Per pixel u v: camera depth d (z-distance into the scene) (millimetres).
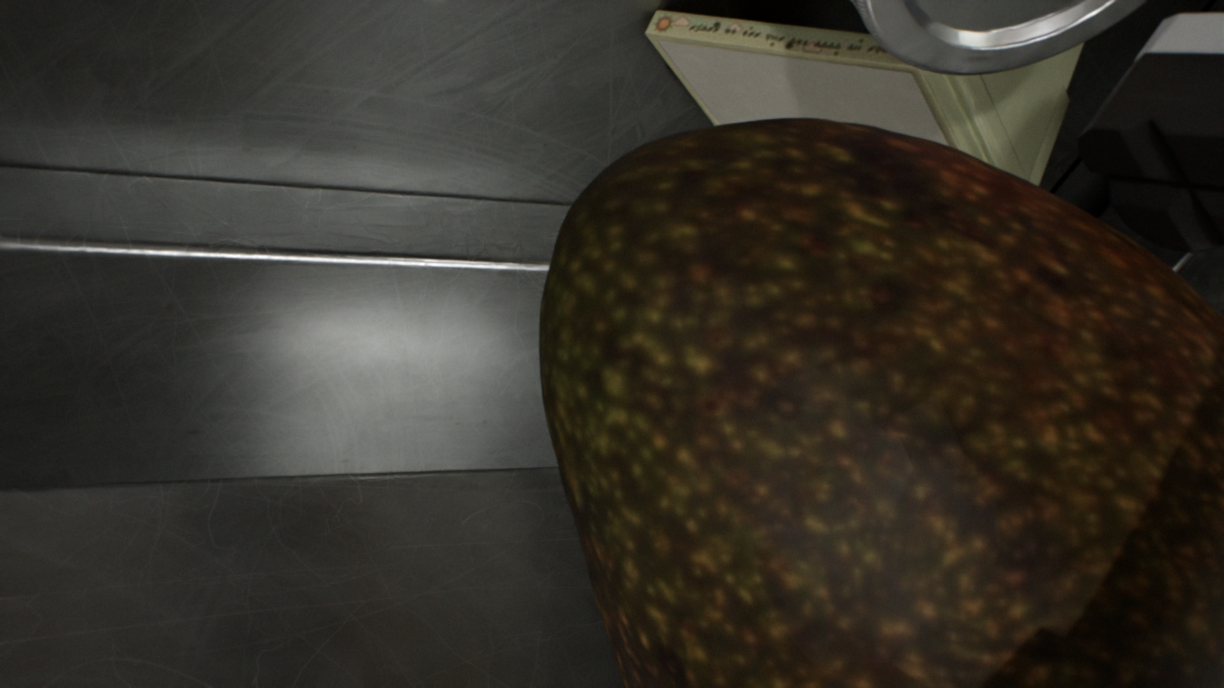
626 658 128
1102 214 549
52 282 381
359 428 479
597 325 117
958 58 257
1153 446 110
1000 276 113
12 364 403
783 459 108
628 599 120
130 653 432
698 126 449
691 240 114
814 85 386
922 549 105
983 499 105
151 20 358
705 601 113
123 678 426
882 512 106
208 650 442
